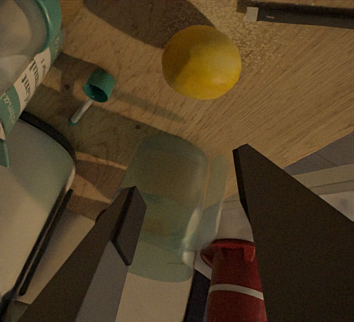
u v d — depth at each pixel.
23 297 0.969
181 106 0.411
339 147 1.565
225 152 0.453
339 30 0.289
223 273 0.763
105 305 0.092
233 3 0.297
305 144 0.401
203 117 0.414
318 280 0.059
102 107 0.454
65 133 0.526
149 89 0.404
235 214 0.674
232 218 0.689
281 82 0.345
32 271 0.454
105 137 0.504
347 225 0.067
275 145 0.416
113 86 0.404
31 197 0.466
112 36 0.361
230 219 0.695
